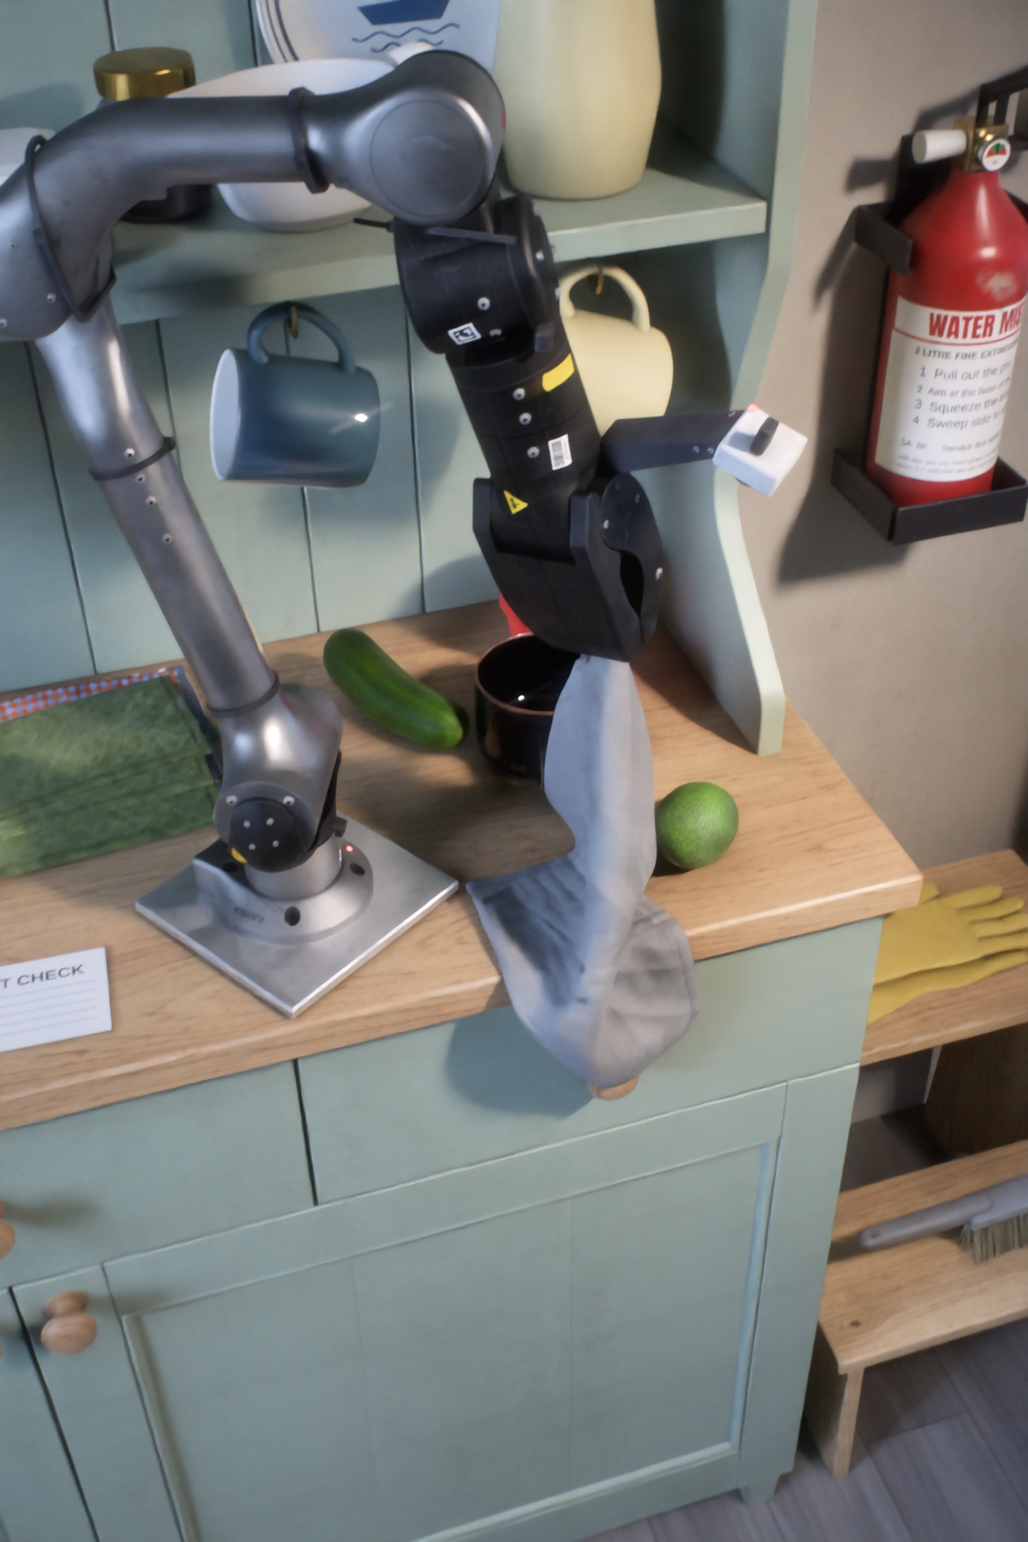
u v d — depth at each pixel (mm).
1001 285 1284
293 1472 1376
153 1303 1178
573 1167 1231
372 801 1209
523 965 1063
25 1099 1001
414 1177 1181
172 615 964
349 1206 1179
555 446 876
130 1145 1074
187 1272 1169
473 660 1350
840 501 1514
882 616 1613
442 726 1222
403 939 1094
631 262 1271
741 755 1240
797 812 1186
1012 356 1340
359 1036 1056
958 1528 1665
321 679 1334
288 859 1021
